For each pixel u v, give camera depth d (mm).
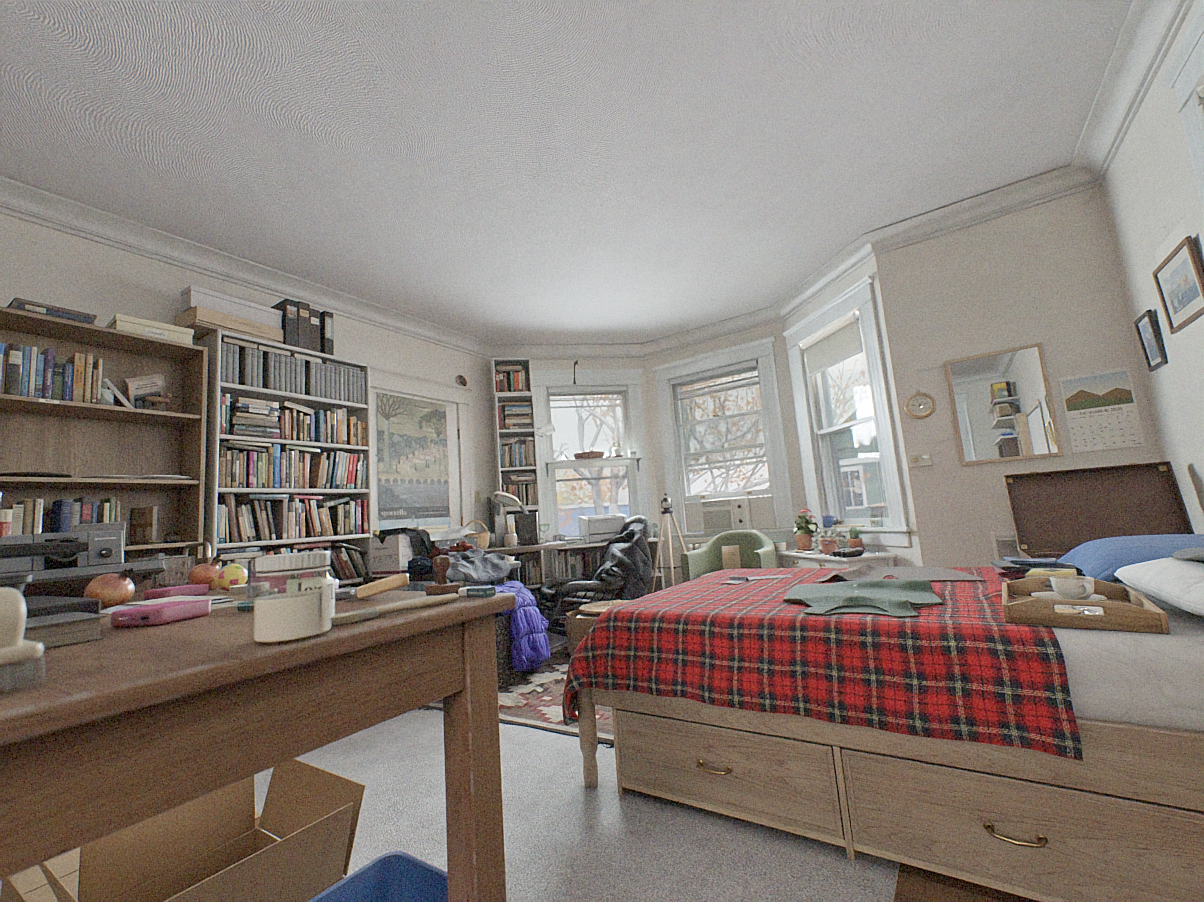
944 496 3210
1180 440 2450
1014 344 3071
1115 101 2413
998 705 1169
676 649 1632
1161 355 2457
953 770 1217
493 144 2412
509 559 3510
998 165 2857
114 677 452
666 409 5203
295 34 1836
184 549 2561
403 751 2172
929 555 3233
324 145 2350
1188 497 2467
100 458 2625
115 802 439
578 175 2668
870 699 1304
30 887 1044
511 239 3212
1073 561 2024
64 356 2570
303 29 1820
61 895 854
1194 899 1004
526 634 2948
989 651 1210
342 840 980
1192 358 2222
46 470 2466
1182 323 2219
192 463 2802
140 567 1222
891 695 1284
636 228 3192
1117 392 2809
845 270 3773
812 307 4212
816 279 4042
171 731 473
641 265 3662
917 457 3280
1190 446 2365
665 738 1626
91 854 982
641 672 1671
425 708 2681
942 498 3215
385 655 653
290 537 3063
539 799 1713
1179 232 2166
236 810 1168
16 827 394
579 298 4126
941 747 1232
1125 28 2057
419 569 3048
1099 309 2877
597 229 3171
